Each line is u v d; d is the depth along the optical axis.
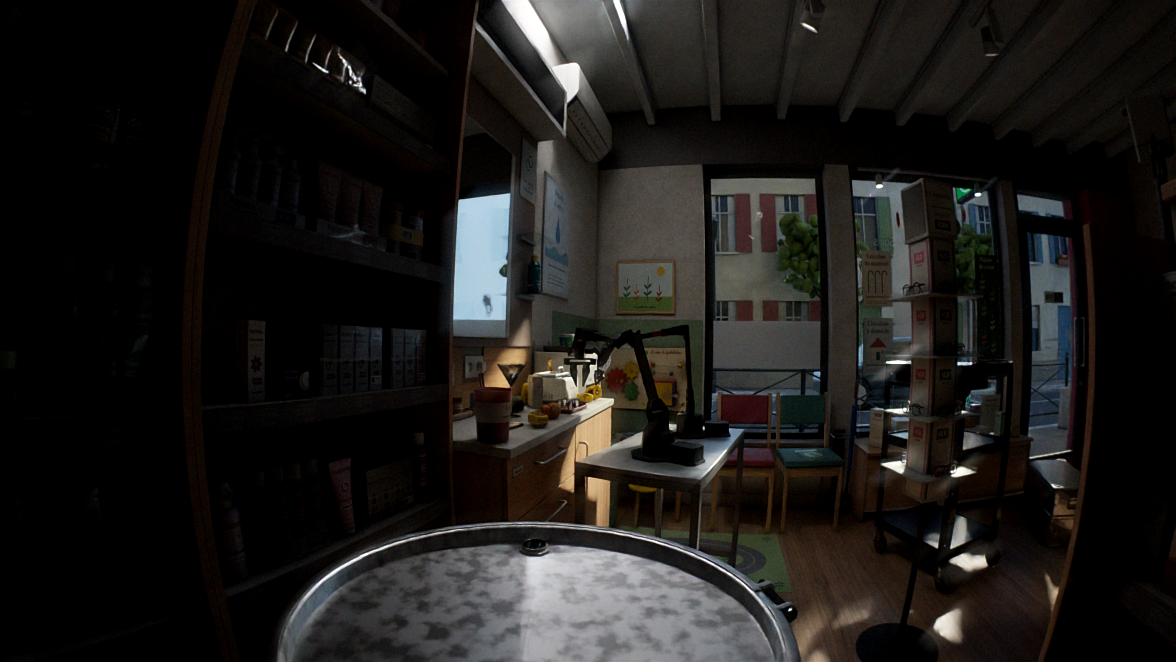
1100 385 0.329
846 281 3.249
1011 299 2.758
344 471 0.870
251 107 0.727
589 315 3.626
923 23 2.005
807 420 3.181
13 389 0.172
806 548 2.517
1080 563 0.315
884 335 3.221
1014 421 2.698
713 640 0.461
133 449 0.497
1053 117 2.230
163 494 0.494
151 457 0.513
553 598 0.565
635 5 2.418
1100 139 2.119
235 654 0.467
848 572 2.116
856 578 2.031
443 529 0.700
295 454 0.780
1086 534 0.317
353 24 0.931
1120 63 1.173
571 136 3.063
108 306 0.346
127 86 0.348
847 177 3.263
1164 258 0.266
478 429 1.236
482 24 1.497
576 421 1.716
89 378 0.309
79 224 0.377
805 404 3.206
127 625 0.294
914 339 1.459
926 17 1.943
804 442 3.284
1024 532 1.878
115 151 0.370
